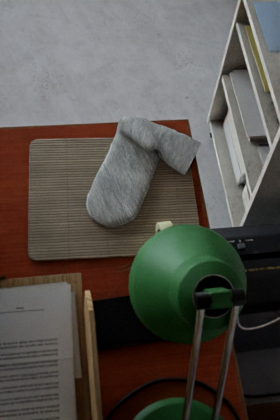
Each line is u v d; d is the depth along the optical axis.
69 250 1.064
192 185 1.168
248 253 1.520
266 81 1.636
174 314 0.707
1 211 1.093
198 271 0.674
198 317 0.650
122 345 0.983
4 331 0.810
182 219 1.126
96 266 1.059
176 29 2.442
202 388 0.970
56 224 1.088
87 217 1.103
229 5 2.557
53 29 2.358
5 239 1.065
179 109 2.223
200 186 1.175
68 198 1.119
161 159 1.192
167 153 1.185
